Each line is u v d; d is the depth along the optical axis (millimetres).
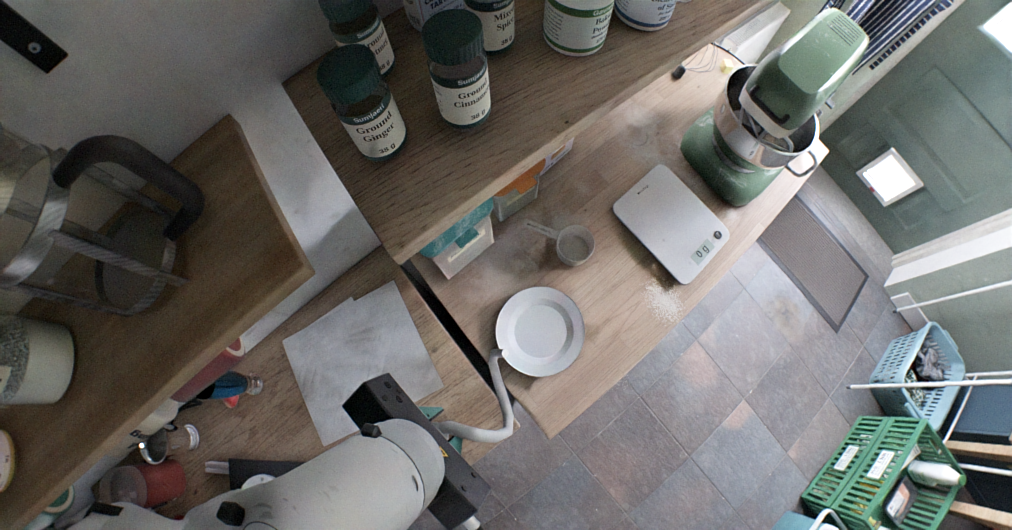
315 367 708
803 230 1728
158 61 248
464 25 243
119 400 248
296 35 330
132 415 246
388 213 309
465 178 317
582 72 350
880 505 1115
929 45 1025
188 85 284
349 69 234
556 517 1377
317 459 204
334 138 332
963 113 1040
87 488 602
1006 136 930
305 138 443
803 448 1414
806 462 1393
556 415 682
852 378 1497
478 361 1053
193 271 285
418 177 318
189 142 326
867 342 1547
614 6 372
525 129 331
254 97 348
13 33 150
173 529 355
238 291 279
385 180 318
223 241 293
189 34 252
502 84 346
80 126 229
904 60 1144
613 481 1417
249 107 353
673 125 868
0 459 208
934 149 1221
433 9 350
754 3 391
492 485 1422
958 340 1326
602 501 1393
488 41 330
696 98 895
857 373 1503
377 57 317
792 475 1380
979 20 830
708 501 1371
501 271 767
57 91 198
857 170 1641
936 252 1379
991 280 1077
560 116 335
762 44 1279
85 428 239
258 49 312
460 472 300
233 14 268
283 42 325
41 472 223
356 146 329
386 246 300
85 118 228
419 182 316
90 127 236
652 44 363
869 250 1690
